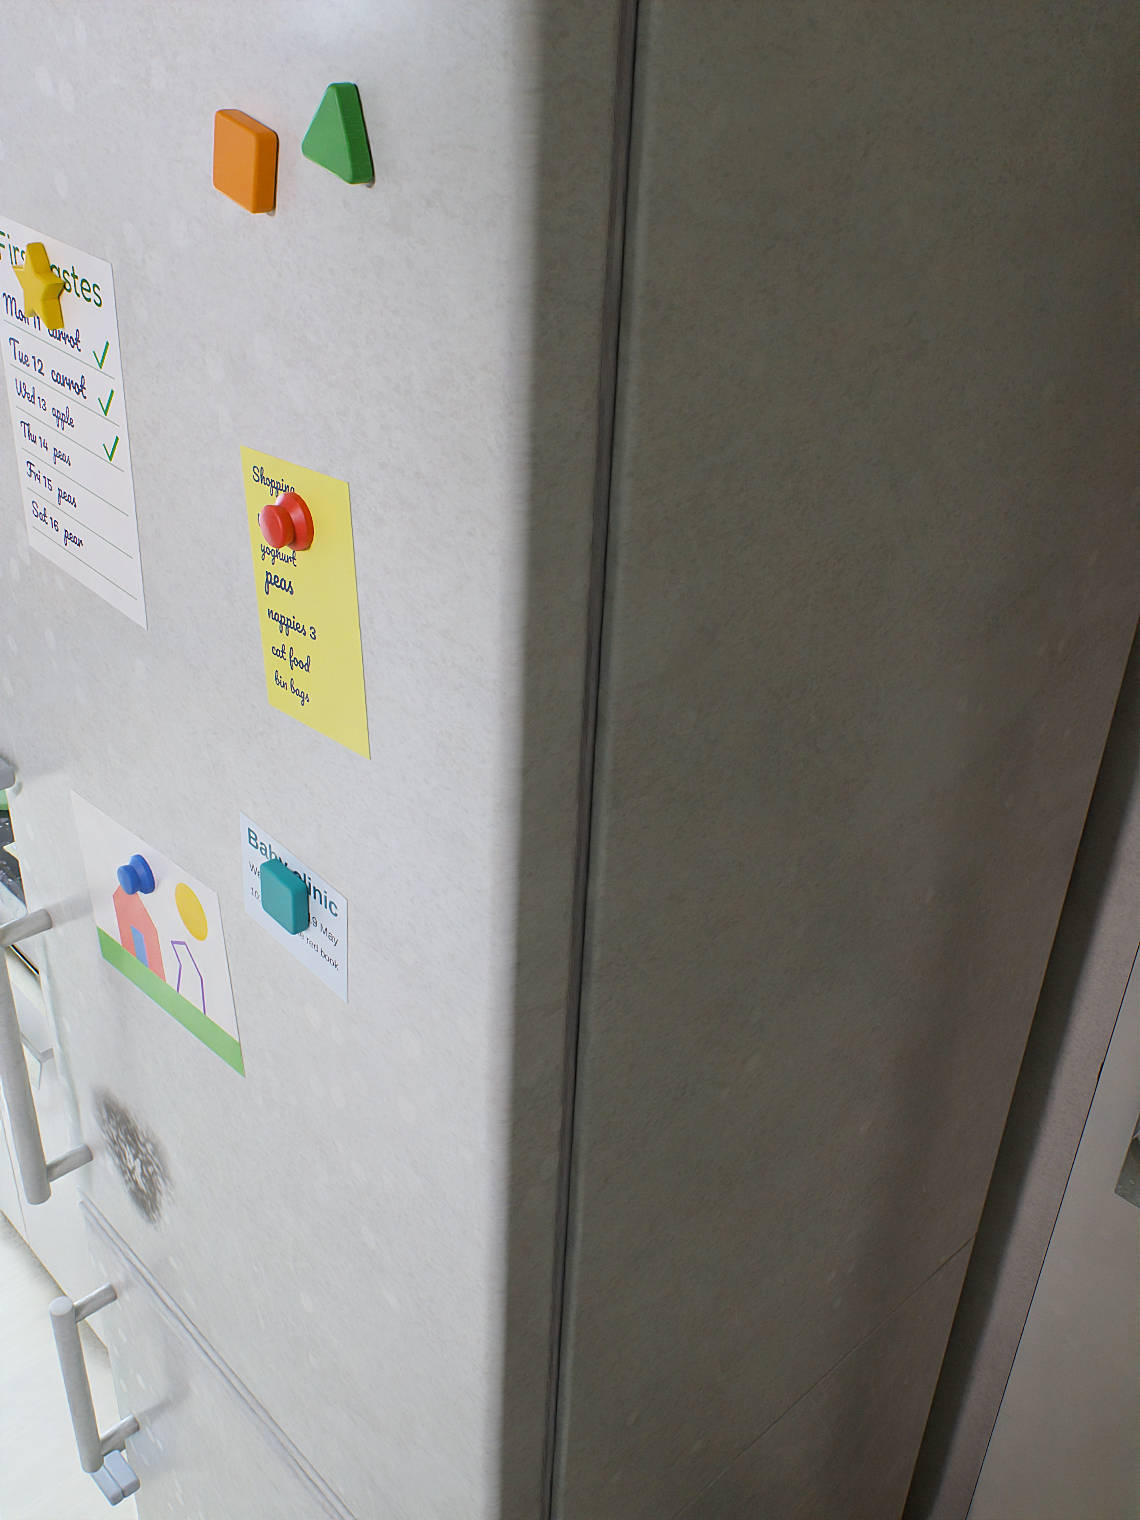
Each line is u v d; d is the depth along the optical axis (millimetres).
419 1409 933
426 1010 754
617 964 755
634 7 529
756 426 656
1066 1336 1262
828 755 821
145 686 881
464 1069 744
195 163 655
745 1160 959
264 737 788
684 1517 1144
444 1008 739
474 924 691
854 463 723
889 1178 1161
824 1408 1277
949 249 706
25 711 1049
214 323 688
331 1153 903
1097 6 711
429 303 566
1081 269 802
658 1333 972
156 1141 1148
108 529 846
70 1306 1351
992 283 745
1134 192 808
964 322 741
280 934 853
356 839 749
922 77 640
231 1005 943
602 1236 862
